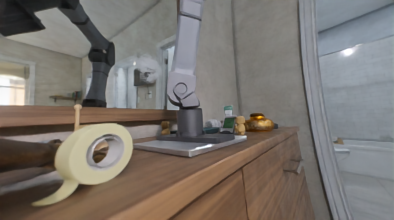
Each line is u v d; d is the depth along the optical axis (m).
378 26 2.981
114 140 0.160
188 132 0.307
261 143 0.310
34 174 0.209
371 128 2.937
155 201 0.109
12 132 0.406
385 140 2.858
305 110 1.130
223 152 0.227
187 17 0.343
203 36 1.098
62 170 0.129
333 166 1.033
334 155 1.071
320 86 1.087
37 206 0.118
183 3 0.342
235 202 0.216
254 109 1.363
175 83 0.304
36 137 0.428
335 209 1.033
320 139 1.068
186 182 0.134
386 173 2.336
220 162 0.183
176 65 0.318
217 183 0.177
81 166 0.130
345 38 3.189
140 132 0.633
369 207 1.669
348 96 3.101
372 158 2.396
